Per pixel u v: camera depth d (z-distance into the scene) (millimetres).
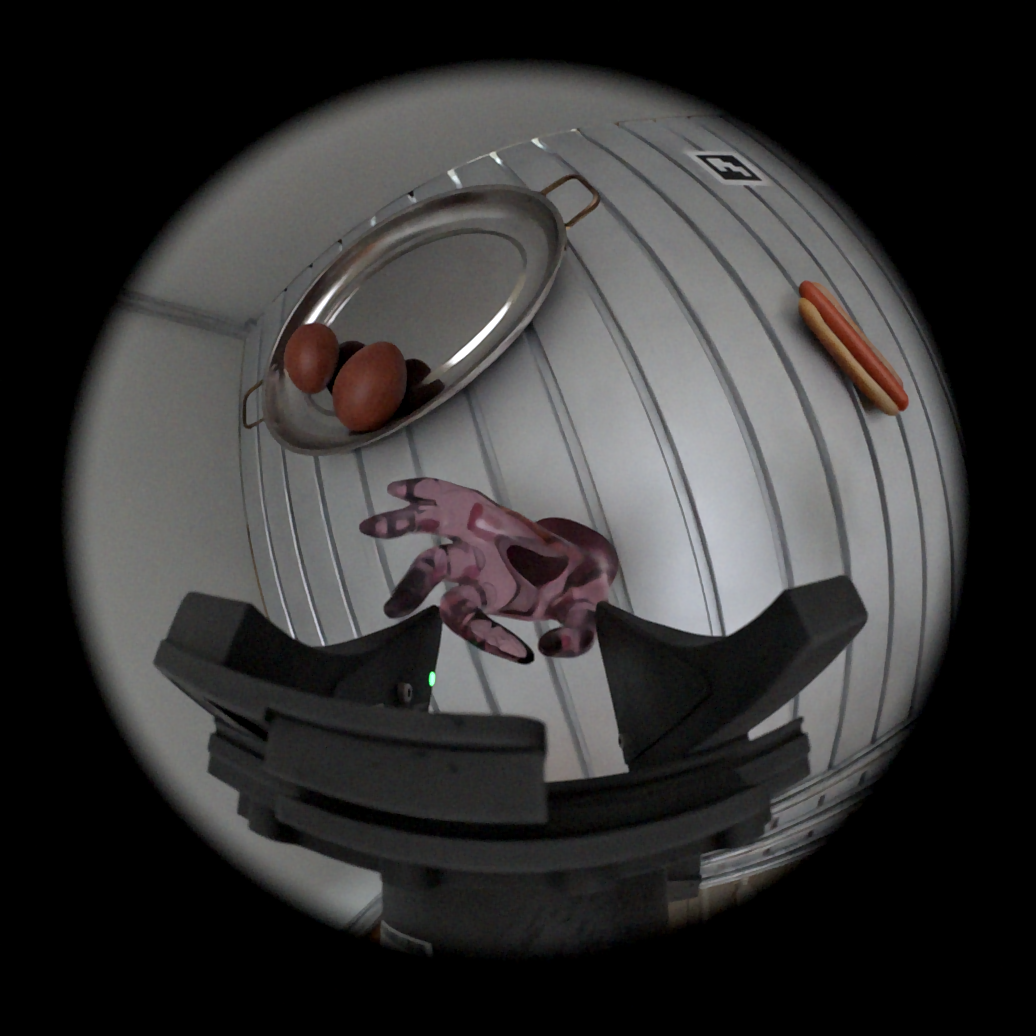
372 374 234
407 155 231
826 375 173
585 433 240
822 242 147
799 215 150
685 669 67
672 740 70
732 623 206
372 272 308
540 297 208
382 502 297
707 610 213
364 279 312
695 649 65
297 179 191
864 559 163
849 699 156
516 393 256
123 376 180
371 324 300
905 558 141
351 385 231
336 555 326
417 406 280
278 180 175
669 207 205
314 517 329
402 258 290
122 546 180
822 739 162
